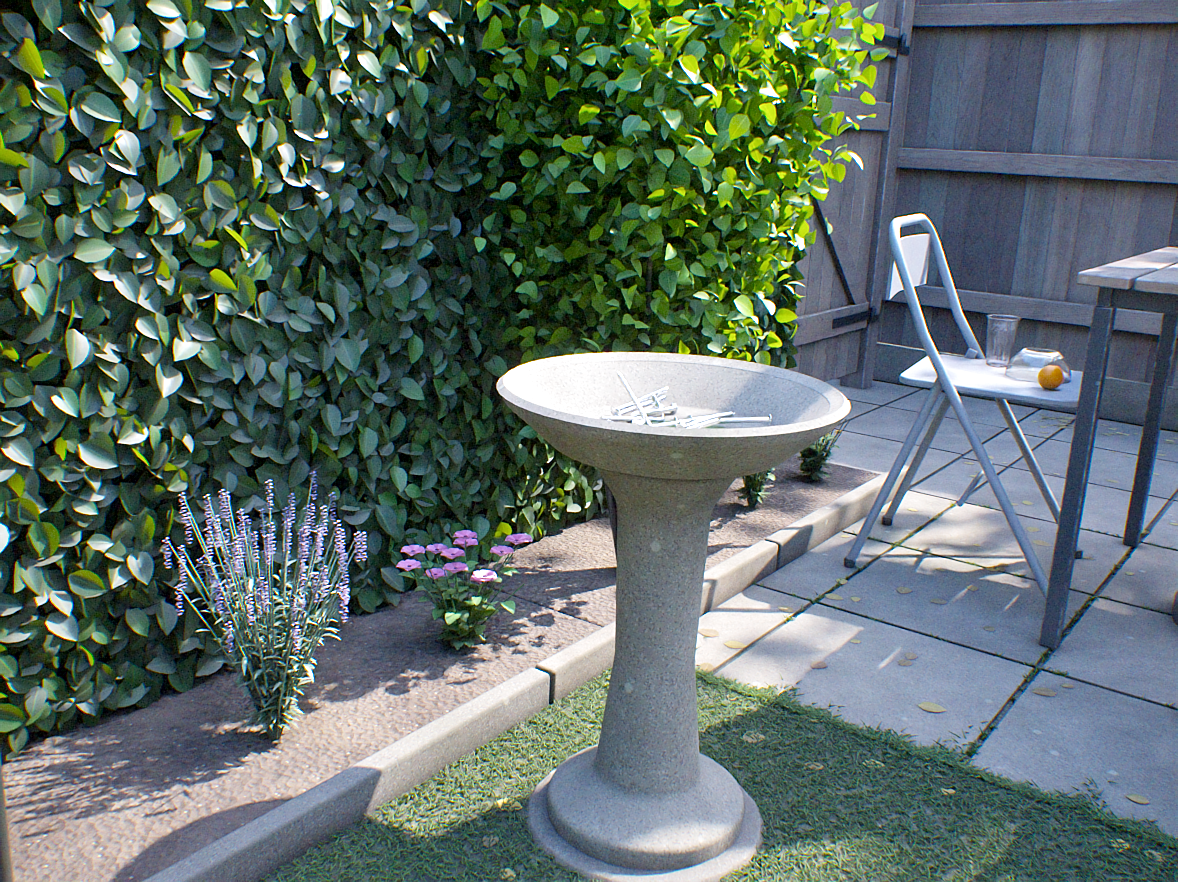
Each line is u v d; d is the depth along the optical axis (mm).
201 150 1722
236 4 1729
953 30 4211
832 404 1415
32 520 1588
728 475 1324
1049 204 4126
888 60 4138
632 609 1478
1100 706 1991
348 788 1541
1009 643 2228
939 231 4381
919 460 2809
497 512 2482
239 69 1738
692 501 1407
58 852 1441
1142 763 1810
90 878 1395
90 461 1630
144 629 1766
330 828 1523
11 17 1453
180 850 1456
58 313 1573
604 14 2048
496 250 2274
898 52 4138
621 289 2012
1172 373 3993
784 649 2155
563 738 1792
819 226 3930
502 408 2370
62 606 1648
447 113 2129
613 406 1578
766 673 2055
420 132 2054
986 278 4309
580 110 1932
